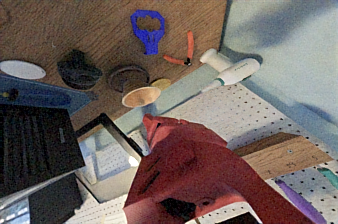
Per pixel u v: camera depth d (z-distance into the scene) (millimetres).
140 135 428
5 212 426
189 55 284
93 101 291
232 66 274
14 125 188
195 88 404
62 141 208
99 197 436
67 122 243
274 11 179
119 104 371
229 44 321
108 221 409
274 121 282
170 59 265
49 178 160
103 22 145
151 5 151
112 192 417
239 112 316
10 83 161
